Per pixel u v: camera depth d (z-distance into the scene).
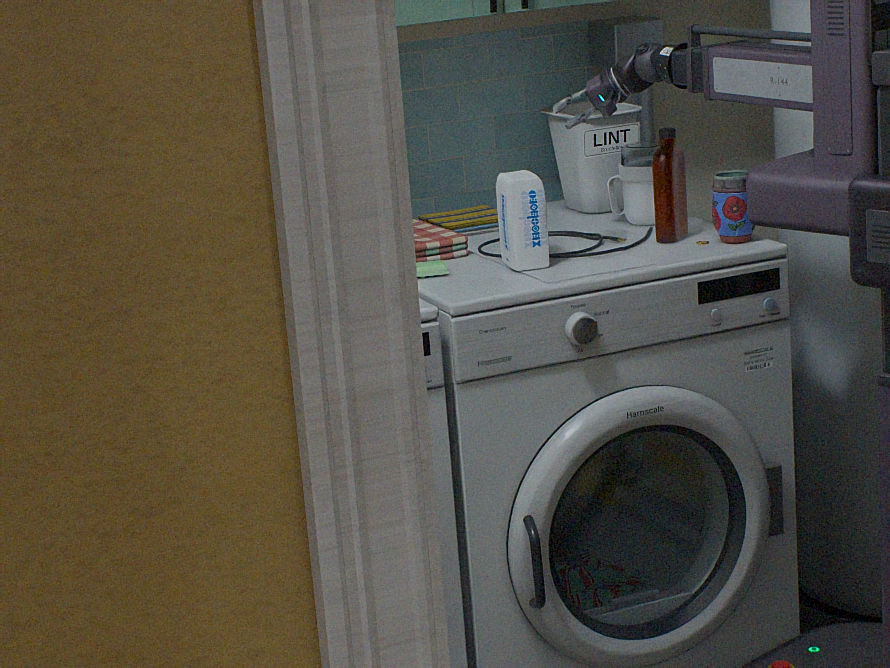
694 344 3.413
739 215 3.448
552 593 3.353
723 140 4.247
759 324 3.464
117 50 1.159
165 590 1.246
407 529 1.293
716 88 3.234
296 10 1.181
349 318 1.242
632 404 3.337
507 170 4.049
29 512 1.198
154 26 1.165
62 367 1.187
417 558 1.299
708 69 3.245
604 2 4.058
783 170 2.908
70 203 1.167
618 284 3.321
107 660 1.240
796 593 3.624
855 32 2.724
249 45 1.191
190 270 1.207
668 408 3.364
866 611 4.057
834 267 3.891
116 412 1.207
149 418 1.217
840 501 4.024
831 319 3.927
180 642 1.258
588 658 3.415
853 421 3.952
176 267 1.203
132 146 1.175
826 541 4.080
